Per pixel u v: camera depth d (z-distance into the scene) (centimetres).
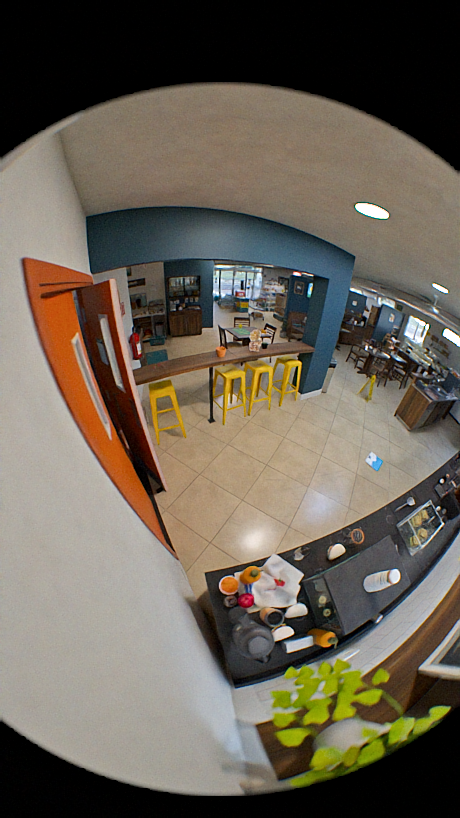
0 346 13.9
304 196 58.0
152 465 196.3
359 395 389.7
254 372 275.0
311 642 55.4
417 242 48.6
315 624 68.0
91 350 142.3
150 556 71.5
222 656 82.3
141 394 354.5
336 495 222.2
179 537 188.3
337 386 407.7
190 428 297.9
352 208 52.2
